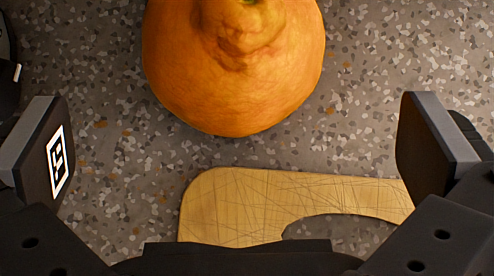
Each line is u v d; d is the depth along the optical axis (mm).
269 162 258
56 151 143
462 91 259
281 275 93
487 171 116
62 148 148
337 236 255
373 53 261
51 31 266
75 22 266
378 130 258
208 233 246
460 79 259
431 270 85
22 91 263
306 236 255
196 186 248
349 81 260
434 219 95
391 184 246
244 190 247
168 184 258
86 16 266
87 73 263
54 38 265
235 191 247
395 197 246
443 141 129
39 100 146
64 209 258
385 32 262
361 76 260
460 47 261
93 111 262
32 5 267
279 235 245
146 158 260
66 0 267
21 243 90
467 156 123
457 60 260
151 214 257
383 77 260
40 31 266
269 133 259
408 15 262
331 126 259
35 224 94
